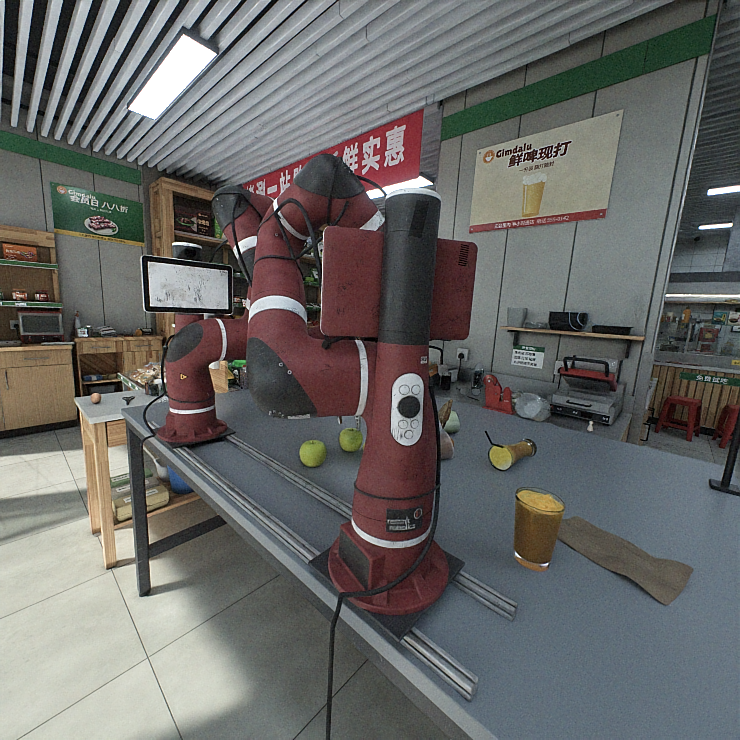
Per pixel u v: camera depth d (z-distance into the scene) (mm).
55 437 3158
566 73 1967
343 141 3017
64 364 3263
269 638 1373
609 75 1836
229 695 1167
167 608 1481
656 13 1697
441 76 2156
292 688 1198
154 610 1468
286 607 1518
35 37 2605
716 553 703
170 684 1190
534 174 2129
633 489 954
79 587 1562
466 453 1139
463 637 490
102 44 2639
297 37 1976
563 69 1983
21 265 3147
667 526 788
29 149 3234
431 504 545
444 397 2032
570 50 1952
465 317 566
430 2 1648
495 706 406
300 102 2601
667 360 4572
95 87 2473
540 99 2068
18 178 3216
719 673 459
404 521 507
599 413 1656
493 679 436
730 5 1580
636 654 479
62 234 3498
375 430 529
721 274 4202
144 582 1524
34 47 2712
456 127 2444
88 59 2183
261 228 716
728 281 4112
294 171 3525
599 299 1962
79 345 3448
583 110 1935
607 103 1859
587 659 468
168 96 2469
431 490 538
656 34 1704
